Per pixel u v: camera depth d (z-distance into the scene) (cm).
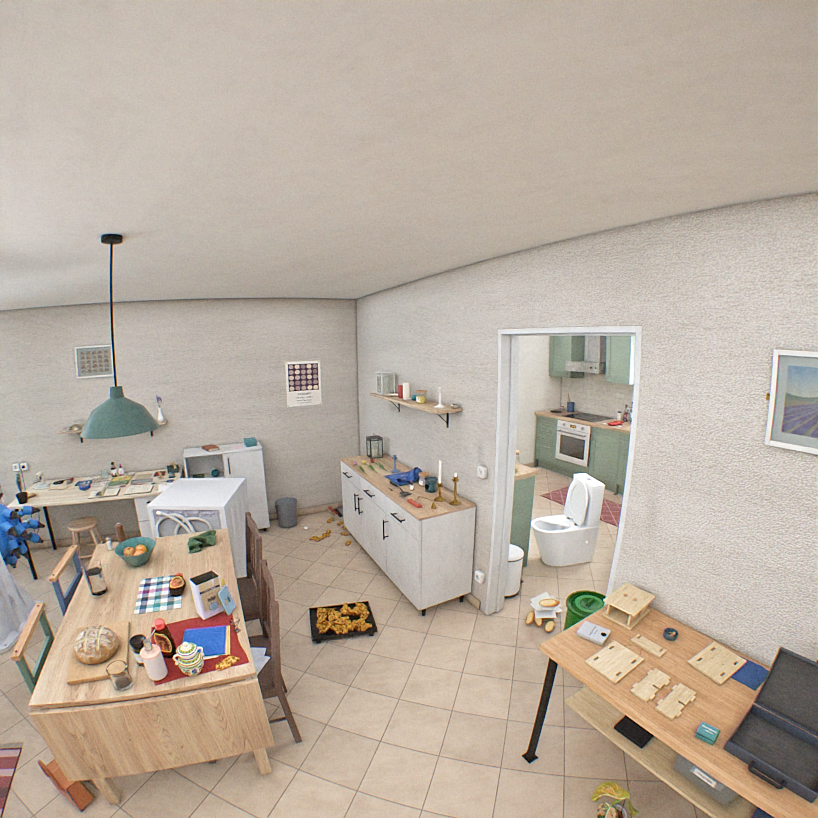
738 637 112.9
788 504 101.0
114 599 161.9
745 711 85.0
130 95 58.7
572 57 54.6
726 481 122.9
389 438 397.2
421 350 326.6
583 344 573.0
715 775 68.7
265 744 129.7
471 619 263.6
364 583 314.2
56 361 316.5
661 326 144.6
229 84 62.2
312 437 448.4
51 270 182.5
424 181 119.5
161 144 80.8
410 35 52.5
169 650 129.4
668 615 143.0
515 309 224.0
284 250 207.1
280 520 416.0
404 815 123.0
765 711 79.2
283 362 423.0
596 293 172.6
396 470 348.6
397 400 325.8
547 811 118.3
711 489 128.5
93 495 291.3
